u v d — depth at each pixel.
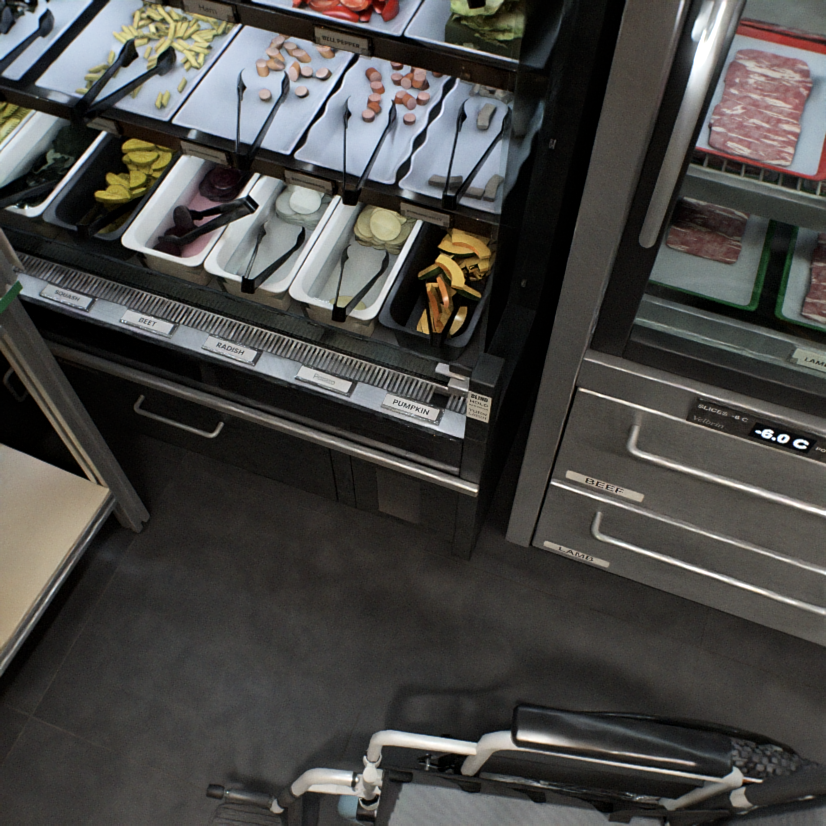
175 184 1.662
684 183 1.050
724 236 1.285
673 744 1.016
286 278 1.523
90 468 1.675
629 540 1.587
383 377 1.524
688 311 1.184
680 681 1.755
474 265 1.603
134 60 1.539
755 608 1.626
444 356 1.514
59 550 1.647
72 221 1.662
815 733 1.703
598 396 1.262
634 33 0.790
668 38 0.782
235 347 1.547
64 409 1.479
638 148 0.889
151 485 1.980
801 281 1.255
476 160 1.411
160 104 1.473
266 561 1.886
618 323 1.136
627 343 1.163
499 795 1.189
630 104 0.851
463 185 1.307
